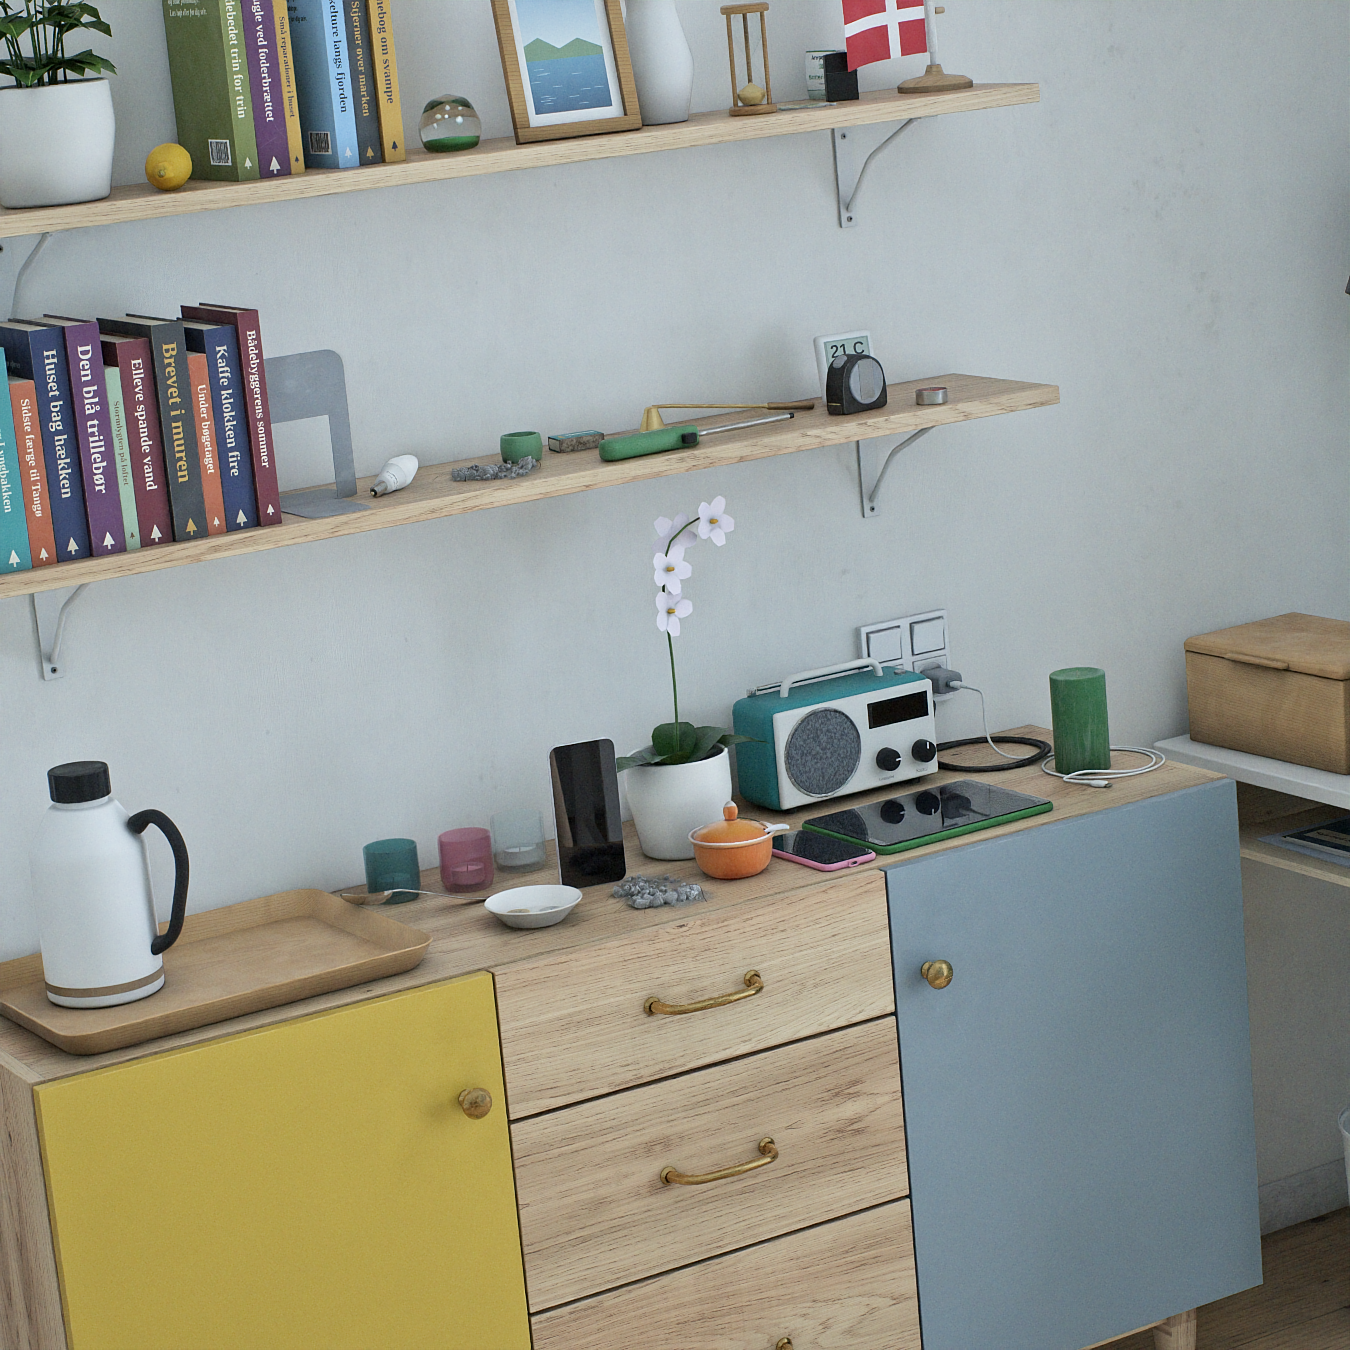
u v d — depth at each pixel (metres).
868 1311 3.958
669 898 3.818
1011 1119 4.025
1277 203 4.569
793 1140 3.869
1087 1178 4.097
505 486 3.785
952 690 4.338
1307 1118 4.831
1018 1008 4.007
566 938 3.726
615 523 4.118
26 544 3.529
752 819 3.918
